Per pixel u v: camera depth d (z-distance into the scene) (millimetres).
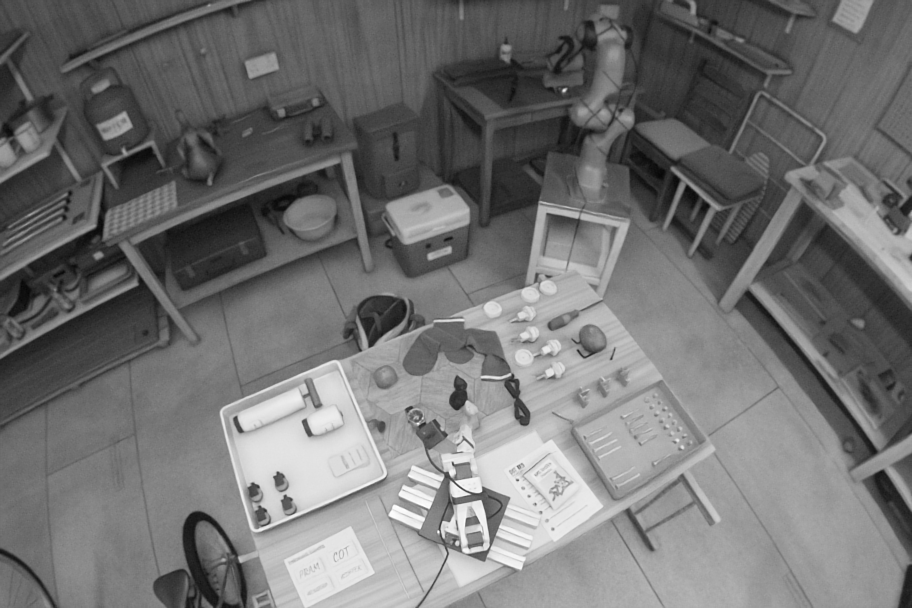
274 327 2244
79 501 1758
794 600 1518
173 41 1488
